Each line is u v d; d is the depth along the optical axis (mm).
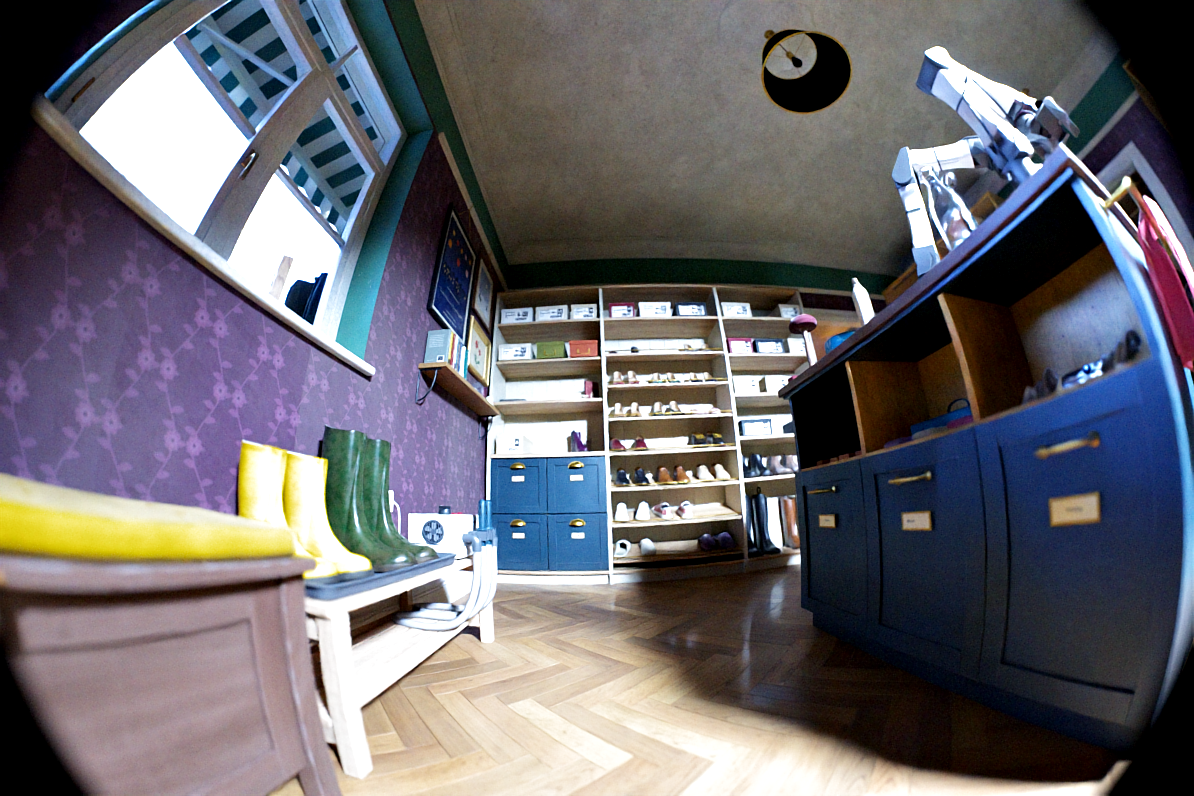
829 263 3174
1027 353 475
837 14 990
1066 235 255
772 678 742
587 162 2309
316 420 875
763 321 2665
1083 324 305
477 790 386
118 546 128
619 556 2257
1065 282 334
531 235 3076
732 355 2557
